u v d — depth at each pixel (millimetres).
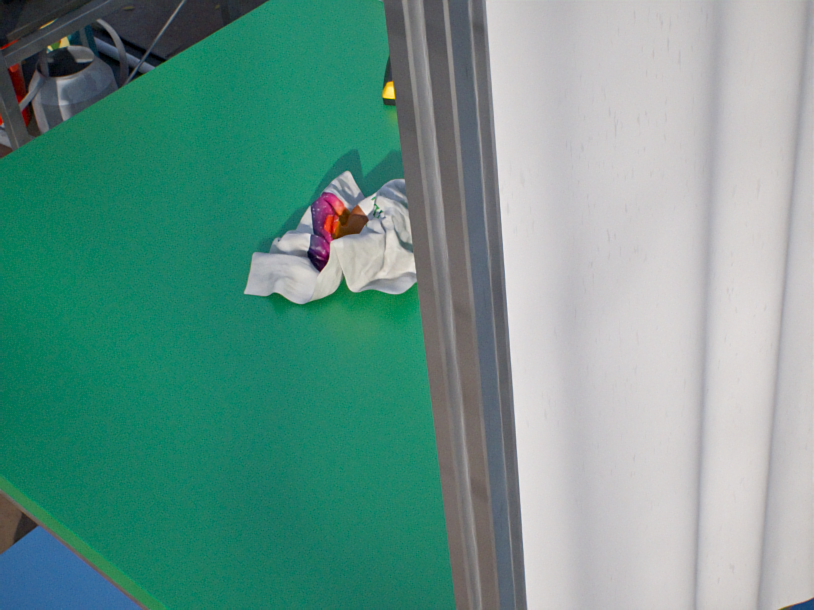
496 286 754
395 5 644
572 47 672
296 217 1831
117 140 2000
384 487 1477
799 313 1054
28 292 1768
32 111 3314
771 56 829
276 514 1464
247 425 1562
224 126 2001
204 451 1539
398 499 1463
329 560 1413
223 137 1981
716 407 1013
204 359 1648
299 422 1558
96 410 1602
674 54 740
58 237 1846
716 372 988
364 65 2085
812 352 1099
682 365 899
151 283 1759
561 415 795
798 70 852
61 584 2173
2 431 1591
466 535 882
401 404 1564
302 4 2235
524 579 911
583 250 757
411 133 689
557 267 731
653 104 749
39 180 1945
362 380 1598
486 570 883
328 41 2145
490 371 774
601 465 883
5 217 1889
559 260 730
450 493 861
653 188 786
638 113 743
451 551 902
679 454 952
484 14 646
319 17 2200
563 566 873
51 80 2993
